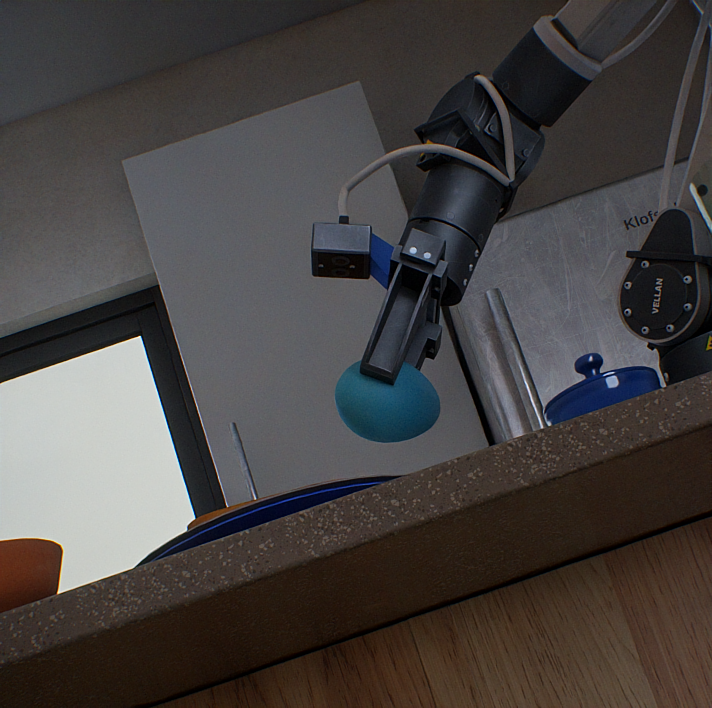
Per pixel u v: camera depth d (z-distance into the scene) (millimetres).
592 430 1156
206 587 1148
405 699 1322
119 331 3665
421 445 3130
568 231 2880
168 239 3269
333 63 3715
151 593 1150
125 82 3738
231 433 3117
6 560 1182
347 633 1328
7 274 3646
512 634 1329
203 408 3178
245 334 3209
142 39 3623
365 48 3719
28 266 3647
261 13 3669
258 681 1334
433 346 1531
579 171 3610
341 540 1150
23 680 1185
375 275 1512
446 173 1510
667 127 3621
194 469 3575
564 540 1286
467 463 1157
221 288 3236
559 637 1326
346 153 3287
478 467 1156
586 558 1340
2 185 3699
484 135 1520
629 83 3653
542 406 2753
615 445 1153
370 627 1333
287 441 3150
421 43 3712
